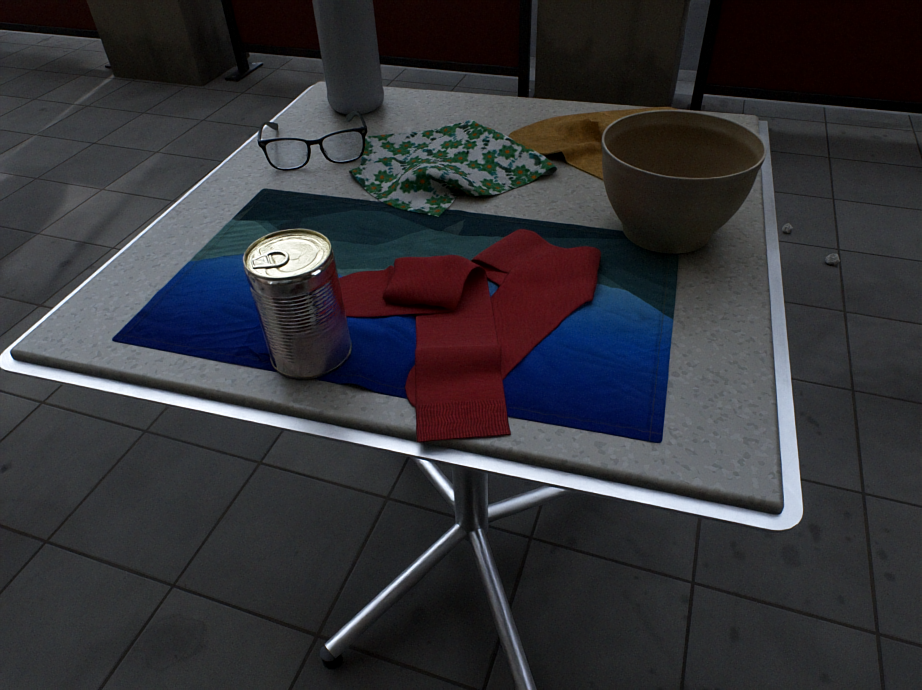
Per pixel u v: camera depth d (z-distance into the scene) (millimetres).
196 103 2990
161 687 1132
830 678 1105
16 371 651
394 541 1322
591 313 667
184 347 651
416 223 802
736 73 2540
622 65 2467
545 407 577
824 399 1558
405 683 1123
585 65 2510
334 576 1271
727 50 2501
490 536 1323
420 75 3142
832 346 1688
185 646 1182
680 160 783
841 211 2148
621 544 1300
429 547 1218
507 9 2665
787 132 2573
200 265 753
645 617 1191
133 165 2564
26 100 3088
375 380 606
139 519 1381
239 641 1186
